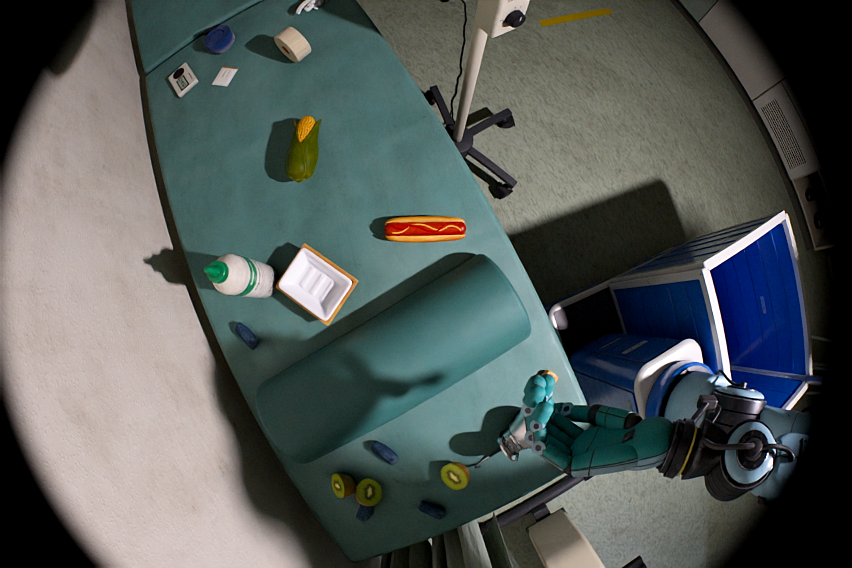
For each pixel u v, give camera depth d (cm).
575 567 83.1
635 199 136.7
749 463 21.9
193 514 43.2
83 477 27.2
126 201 64.1
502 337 64.6
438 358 63.2
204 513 45.8
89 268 46.1
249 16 79.2
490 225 74.1
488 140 139.0
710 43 138.9
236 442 67.6
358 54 77.3
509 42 142.4
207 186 75.7
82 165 49.9
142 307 58.3
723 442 25.8
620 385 78.5
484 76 141.1
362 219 74.5
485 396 71.8
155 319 61.0
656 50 142.3
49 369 29.9
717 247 75.4
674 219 135.9
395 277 73.6
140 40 76.7
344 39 77.8
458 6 144.3
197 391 64.1
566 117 139.4
